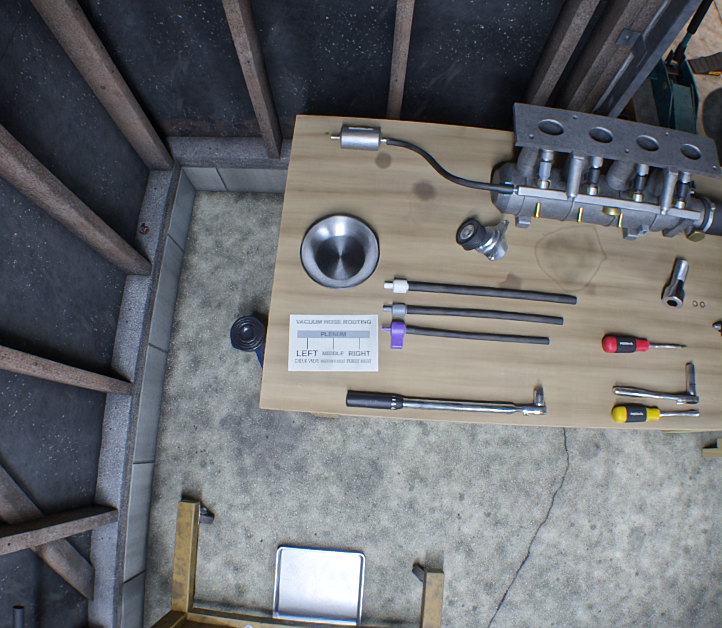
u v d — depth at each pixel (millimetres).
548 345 939
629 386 922
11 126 922
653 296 965
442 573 1480
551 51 1117
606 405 913
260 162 1728
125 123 1387
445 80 1354
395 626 1586
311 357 928
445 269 972
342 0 1086
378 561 1639
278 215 1926
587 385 922
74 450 1305
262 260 1883
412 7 1001
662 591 1604
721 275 979
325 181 1013
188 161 1719
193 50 1270
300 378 921
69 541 1261
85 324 1343
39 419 1134
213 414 1749
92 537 1389
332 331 940
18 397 1046
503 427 1748
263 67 1312
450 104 1460
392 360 930
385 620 1591
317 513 1676
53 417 1198
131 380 1505
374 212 998
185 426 1738
